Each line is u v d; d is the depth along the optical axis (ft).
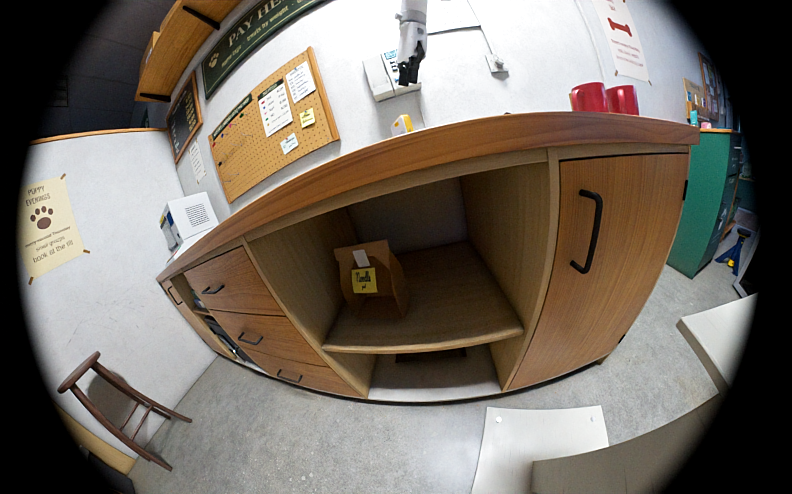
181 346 2.302
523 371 1.109
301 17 1.282
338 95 1.905
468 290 1.510
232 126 2.140
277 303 1.113
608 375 0.877
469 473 0.807
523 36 1.064
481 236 1.751
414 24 0.757
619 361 0.890
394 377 1.970
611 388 0.732
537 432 0.881
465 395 1.468
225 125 2.124
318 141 2.162
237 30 1.233
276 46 1.529
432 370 1.920
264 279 1.017
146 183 1.953
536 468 0.525
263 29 1.300
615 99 0.422
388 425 1.587
